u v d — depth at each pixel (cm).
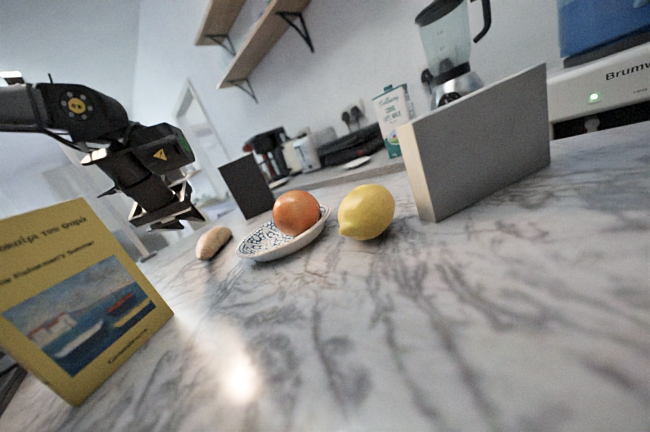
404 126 25.5
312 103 145.9
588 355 11.4
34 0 177.9
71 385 23.6
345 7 106.2
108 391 24.1
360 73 116.8
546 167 30.1
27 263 23.0
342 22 110.3
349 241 33.4
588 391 10.3
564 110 53.8
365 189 29.3
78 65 260.6
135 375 24.7
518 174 29.6
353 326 19.0
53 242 25.0
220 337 24.8
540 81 27.0
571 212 20.8
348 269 26.9
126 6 215.6
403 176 52.5
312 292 25.6
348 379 15.1
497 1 75.8
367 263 26.5
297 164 139.3
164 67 253.1
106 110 31.0
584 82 49.9
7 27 188.7
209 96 222.2
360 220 27.7
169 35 214.6
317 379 16.0
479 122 26.3
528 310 14.5
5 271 21.7
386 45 103.1
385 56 105.5
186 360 23.6
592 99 50.3
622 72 46.2
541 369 11.7
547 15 70.7
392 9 95.1
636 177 21.6
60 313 24.1
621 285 13.7
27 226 23.6
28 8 181.6
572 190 23.6
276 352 19.7
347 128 138.2
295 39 131.2
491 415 10.9
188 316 32.2
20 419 25.9
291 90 151.8
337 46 117.6
